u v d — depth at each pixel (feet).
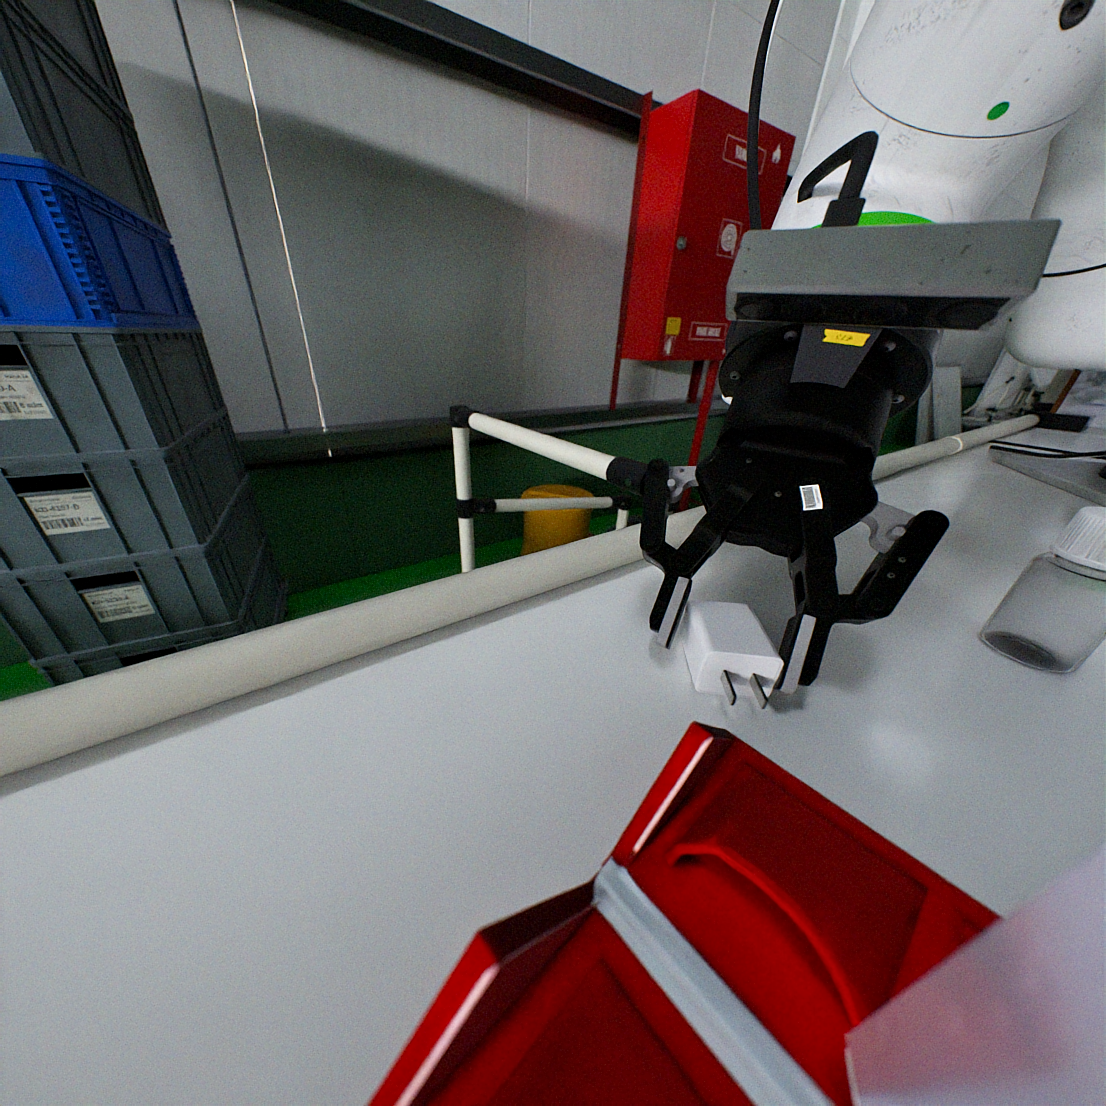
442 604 0.720
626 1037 0.304
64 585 2.884
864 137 0.504
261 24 3.962
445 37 4.331
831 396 0.624
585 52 5.500
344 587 6.252
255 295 4.753
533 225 6.067
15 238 2.127
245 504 4.346
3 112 1.950
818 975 0.343
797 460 0.689
